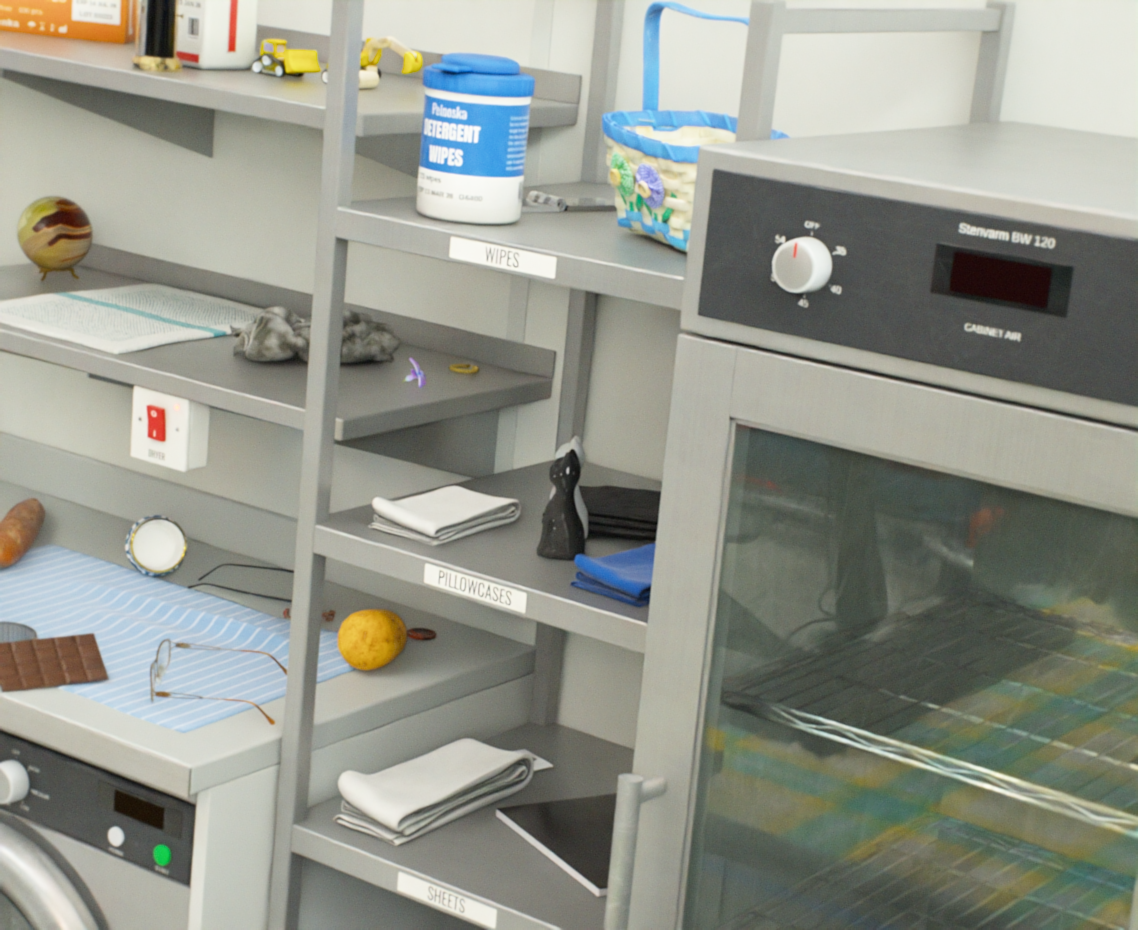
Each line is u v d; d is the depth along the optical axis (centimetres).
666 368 294.0
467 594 251.7
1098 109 258.3
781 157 209.4
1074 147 239.2
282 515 332.5
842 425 209.0
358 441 287.4
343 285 258.0
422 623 314.9
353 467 325.2
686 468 218.8
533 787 287.9
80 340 297.0
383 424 277.8
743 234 211.9
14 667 279.2
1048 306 196.5
